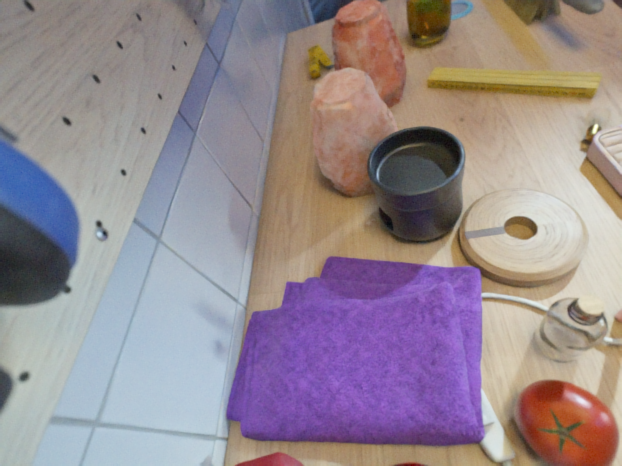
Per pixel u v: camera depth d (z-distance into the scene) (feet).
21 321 0.595
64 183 0.709
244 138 1.756
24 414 0.579
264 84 2.172
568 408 0.820
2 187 0.361
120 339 0.855
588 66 1.649
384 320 1.160
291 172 1.880
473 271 1.210
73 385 0.727
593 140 1.318
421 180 1.241
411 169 1.284
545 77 1.618
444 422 0.916
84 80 0.797
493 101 1.713
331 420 1.056
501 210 1.281
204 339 1.181
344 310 1.224
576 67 1.669
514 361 1.067
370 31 1.622
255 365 1.270
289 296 1.432
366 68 1.725
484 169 1.502
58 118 0.720
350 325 1.188
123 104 0.902
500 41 1.957
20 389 0.579
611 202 1.251
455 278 1.235
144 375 0.909
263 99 2.112
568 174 1.365
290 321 1.265
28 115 0.663
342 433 1.043
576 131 1.466
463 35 2.098
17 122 0.641
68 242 0.443
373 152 1.292
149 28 1.055
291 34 2.840
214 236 1.345
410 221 1.269
